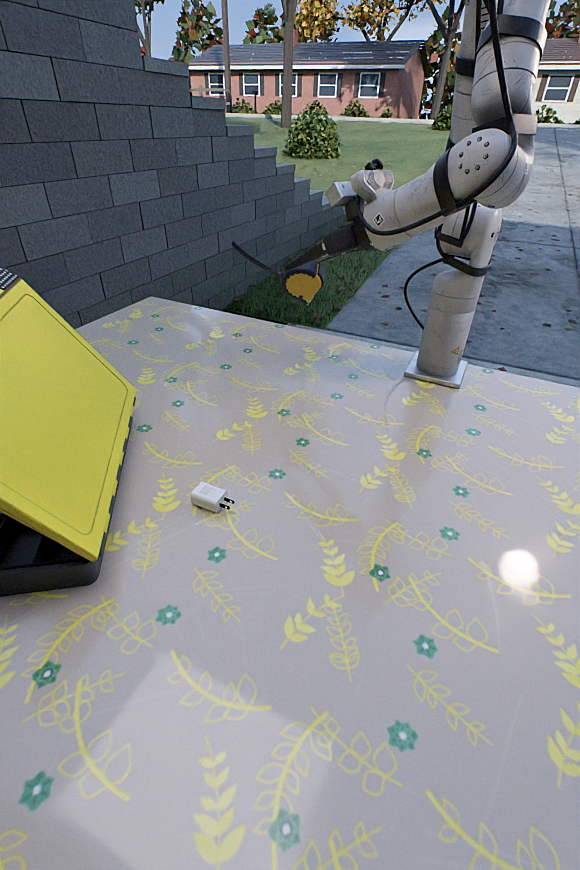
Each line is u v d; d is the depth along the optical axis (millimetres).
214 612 493
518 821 353
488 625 490
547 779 376
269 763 380
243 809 354
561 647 471
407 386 926
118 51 2127
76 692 422
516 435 791
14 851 330
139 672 438
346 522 609
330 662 452
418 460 725
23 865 324
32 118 1843
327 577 535
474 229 770
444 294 851
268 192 3792
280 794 363
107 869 324
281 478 679
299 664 449
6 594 501
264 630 478
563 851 339
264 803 358
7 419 476
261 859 331
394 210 601
